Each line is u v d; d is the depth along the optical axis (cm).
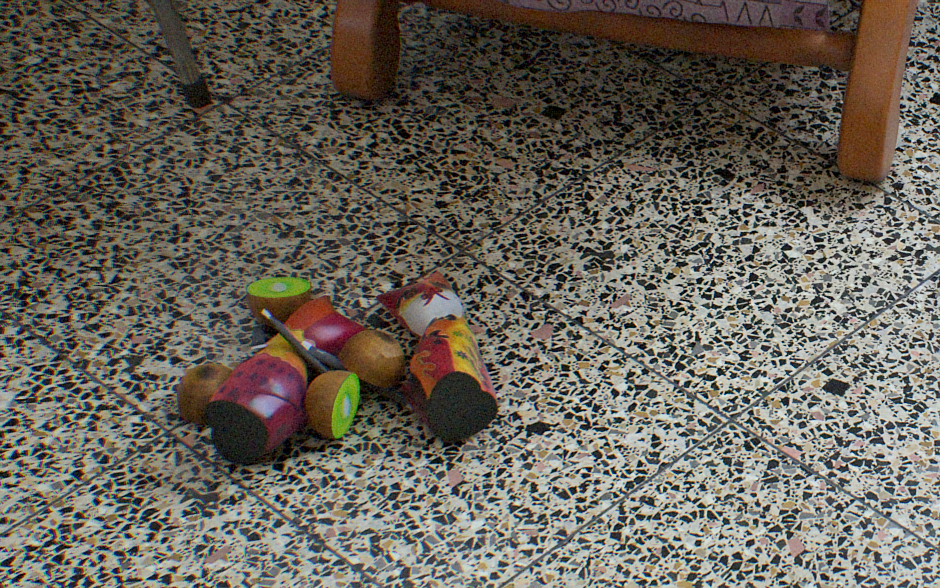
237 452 229.6
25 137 264.1
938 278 253.1
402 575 221.8
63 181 259.2
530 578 222.1
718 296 250.0
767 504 229.6
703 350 244.2
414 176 261.8
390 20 268.0
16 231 253.2
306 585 220.5
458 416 232.2
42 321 243.8
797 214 259.6
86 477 229.0
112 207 256.5
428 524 226.3
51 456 230.7
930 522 228.7
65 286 247.6
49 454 230.9
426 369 232.2
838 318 248.2
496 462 232.2
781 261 254.1
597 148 266.3
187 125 266.6
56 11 280.4
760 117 271.1
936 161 266.7
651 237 256.1
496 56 277.3
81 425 233.8
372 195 259.3
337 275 250.2
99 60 274.2
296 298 241.3
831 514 229.0
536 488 230.0
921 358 244.5
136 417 234.8
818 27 243.5
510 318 246.5
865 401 239.9
